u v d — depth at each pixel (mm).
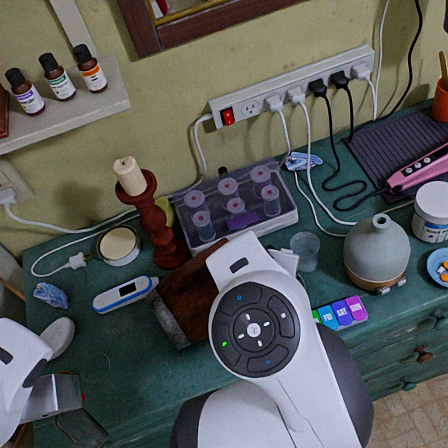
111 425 787
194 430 386
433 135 1015
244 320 349
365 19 875
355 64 907
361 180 978
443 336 1077
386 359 1072
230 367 346
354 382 374
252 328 346
